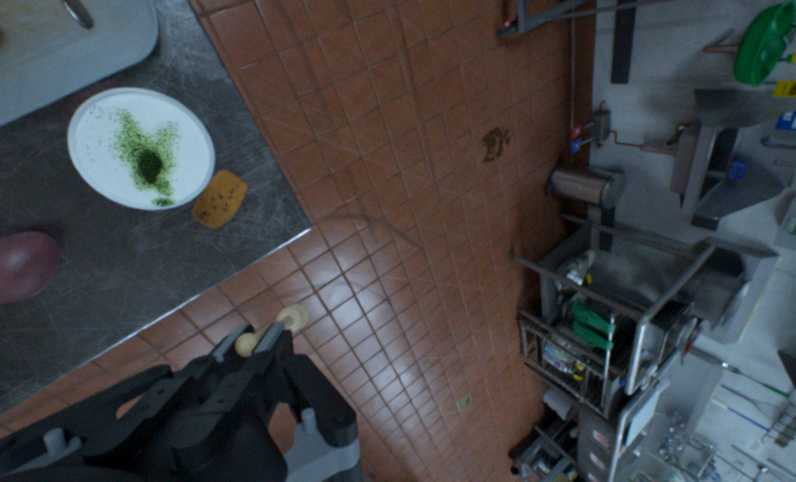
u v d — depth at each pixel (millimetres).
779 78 1405
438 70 1569
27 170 339
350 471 118
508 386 3253
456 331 2437
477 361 2757
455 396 2775
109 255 402
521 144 2069
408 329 2141
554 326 2704
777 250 1729
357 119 1446
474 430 3209
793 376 1867
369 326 1944
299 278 1581
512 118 1943
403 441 2600
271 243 505
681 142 1509
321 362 1849
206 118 404
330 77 1324
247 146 439
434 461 3002
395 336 2098
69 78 322
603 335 2007
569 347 2617
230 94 408
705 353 2386
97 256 396
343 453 115
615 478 3425
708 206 1606
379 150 1557
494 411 3296
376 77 1422
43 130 335
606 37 1833
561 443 3818
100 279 406
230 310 1458
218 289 1396
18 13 298
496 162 2008
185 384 138
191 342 1416
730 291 1742
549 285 2387
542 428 4255
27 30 304
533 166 2210
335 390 134
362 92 1414
